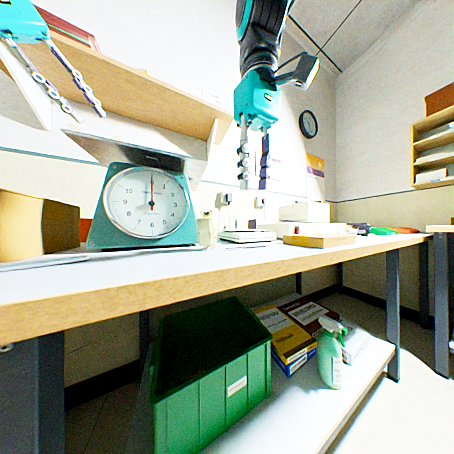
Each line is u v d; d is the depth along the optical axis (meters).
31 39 0.240
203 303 0.798
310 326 0.694
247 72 0.194
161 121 0.657
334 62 1.365
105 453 0.429
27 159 0.494
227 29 0.884
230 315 0.679
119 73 0.452
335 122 1.519
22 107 0.489
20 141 0.487
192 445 0.316
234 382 0.372
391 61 1.129
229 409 0.364
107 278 0.128
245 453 0.325
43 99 0.489
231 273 0.165
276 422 0.377
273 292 1.062
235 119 0.224
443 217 0.912
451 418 0.504
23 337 0.091
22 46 0.384
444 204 0.908
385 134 1.162
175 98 0.540
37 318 0.094
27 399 0.119
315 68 0.163
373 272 1.235
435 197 0.940
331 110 1.480
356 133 1.348
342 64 1.386
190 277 0.142
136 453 0.326
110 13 0.607
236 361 0.375
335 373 0.451
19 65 0.414
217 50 0.850
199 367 0.522
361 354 0.577
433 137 0.827
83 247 0.334
